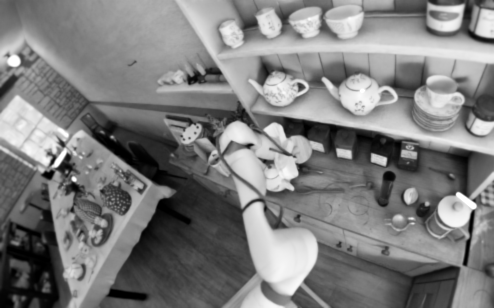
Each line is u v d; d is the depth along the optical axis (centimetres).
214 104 153.8
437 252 60.0
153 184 175.2
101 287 144.1
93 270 144.1
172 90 122.2
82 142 347.1
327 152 103.3
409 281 119.2
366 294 127.3
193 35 98.3
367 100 58.9
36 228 396.5
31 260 269.4
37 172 389.4
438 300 63.8
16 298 210.3
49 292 245.0
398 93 65.7
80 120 456.6
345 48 45.8
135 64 157.5
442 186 71.1
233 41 65.2
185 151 154.1
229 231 203.2
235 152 49.4
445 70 51.3
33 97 356.7
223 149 54.0
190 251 206.8
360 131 98.6
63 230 202.7
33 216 390.0
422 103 51.4
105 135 296.9
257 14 58.9
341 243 119.0
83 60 214.7
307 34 53.1
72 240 182.4
